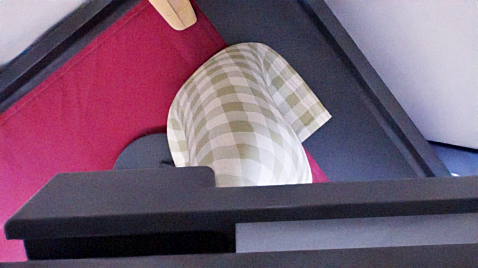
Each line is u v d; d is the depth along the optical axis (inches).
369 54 16.94
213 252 2.33
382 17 13.63
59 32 12.35
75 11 13.83
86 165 13.55
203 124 7.17
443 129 15.37
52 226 2.13
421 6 11.12
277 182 6.20
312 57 12.99
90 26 12.81
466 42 10.40
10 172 13.66
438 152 17.04
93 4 12.24
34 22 12.64
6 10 11.08
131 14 13.05
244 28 12.99
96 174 2.64
